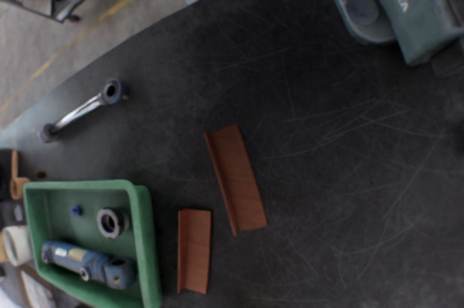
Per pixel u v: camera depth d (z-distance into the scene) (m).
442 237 0.111
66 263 0.390
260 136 0.237
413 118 0.135
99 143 0.395
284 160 0.222
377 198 0.161
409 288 0.127
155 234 0.329
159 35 0.312
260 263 0.237
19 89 2.679
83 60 1.827
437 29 0.071
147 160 0.333
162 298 0.324
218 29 0.258
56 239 0.499
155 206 0.327
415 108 0.133
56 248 0.425
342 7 0.157
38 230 0.491
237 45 0.246
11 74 2.894
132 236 0.351
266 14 0.221
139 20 1.452
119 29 1.567
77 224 0.441
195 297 0.289
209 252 0.271
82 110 0.383
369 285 0.157
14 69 2.824
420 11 0.081
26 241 0.525
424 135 0.128
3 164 0.717
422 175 0.130
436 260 0.113
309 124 0.204
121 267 0.315
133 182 0.351
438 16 0.067
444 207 0.113
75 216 0.427
